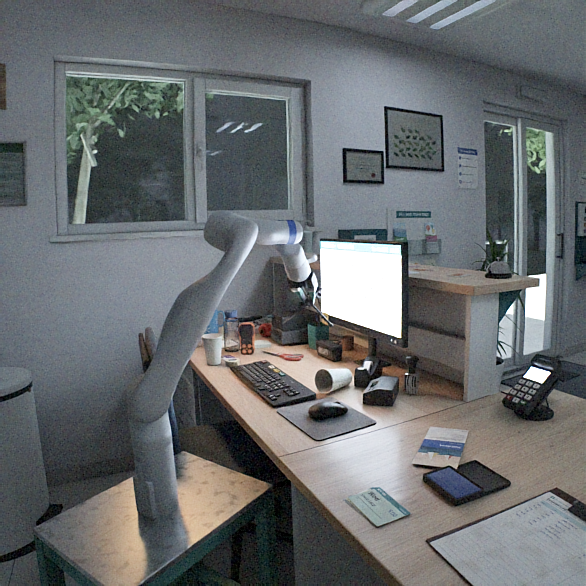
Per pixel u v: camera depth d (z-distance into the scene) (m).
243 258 1.035
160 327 2.294
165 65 2.221
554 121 3.798
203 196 2.412
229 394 1.409
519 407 1.116
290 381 1.468
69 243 2.056
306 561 1.072
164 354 0.958
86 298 2.112
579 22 2.436
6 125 1.879
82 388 2.127
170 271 2.299
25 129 1.919
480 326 1.290
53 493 2.010
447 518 0.760
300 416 1.228
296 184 2.663
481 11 2.232
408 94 2.924
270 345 1.971
